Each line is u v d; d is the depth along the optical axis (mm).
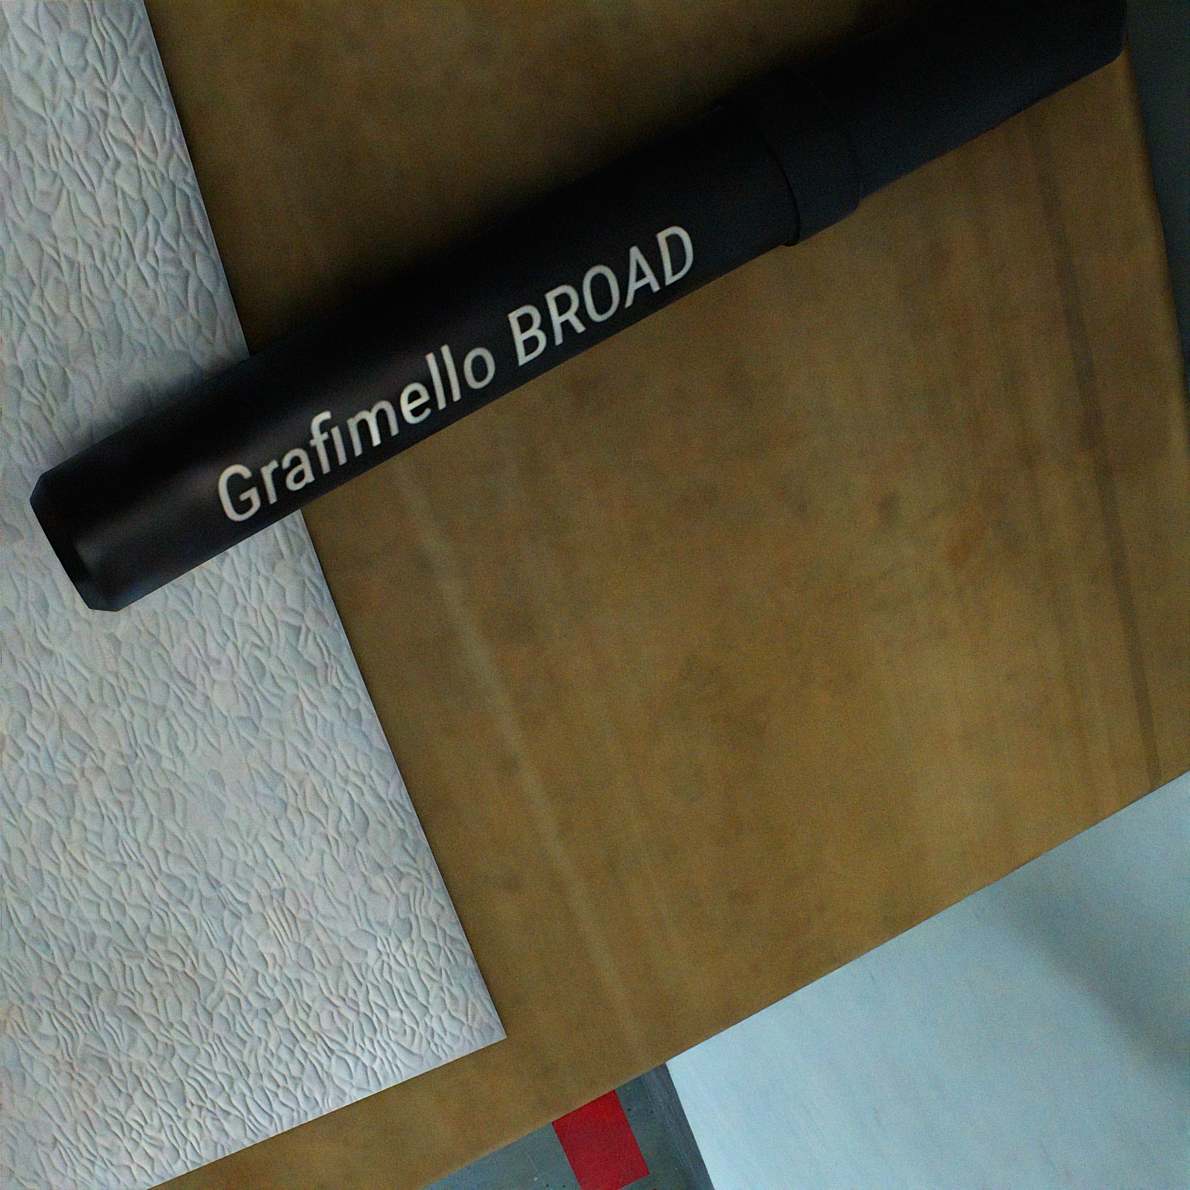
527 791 233
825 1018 723
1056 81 204
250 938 226
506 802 233
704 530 228
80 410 193
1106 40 204
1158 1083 430
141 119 183
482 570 219
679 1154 1361
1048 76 203
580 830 239
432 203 200
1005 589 248
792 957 260
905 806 257
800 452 228
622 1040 255
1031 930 466
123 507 183
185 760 214
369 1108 244
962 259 226
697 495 226
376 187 197
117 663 206
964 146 220
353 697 218
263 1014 231
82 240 185
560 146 202
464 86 196
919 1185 702
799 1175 934
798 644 239
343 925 230
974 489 240
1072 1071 483
